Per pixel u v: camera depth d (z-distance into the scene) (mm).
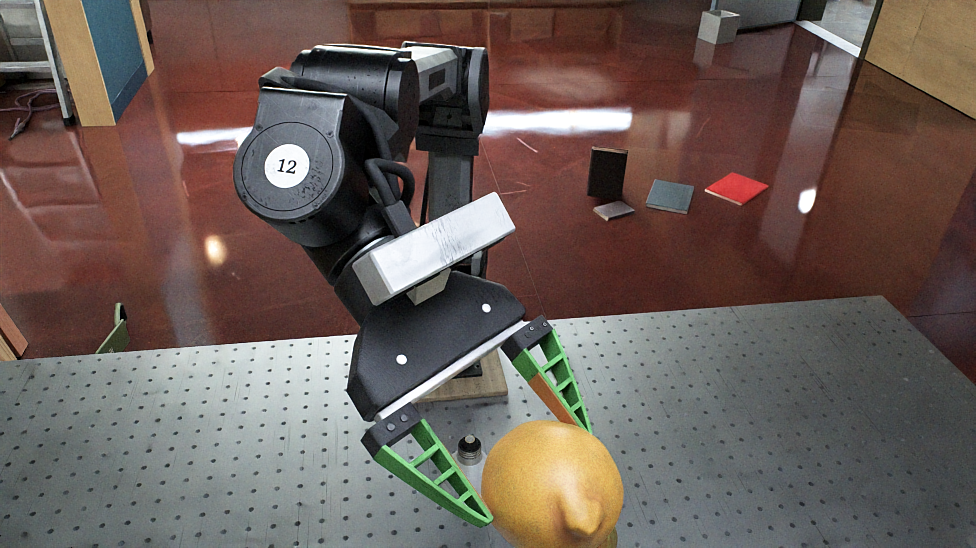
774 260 2870
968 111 4251
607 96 4343
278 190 362
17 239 2822
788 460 859
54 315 2438
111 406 897
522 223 3050
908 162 3689
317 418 892
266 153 367
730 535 770
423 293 402
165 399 910
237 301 2535
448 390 927
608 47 5167
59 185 3198
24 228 2891
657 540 762
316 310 2507
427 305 420
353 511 780
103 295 2539
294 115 370
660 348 1025
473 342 419
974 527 788
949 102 4386
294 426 879
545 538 361
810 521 788
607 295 2636
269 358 982
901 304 2648
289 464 831
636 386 958
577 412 438
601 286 2682
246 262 2740
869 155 3746
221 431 869
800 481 834
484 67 701
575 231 3009
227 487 801
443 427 886
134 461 827
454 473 383
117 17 3920
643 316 1086
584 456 371
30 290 2550
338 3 5942
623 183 3390
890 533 781
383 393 381
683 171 3517
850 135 3960
